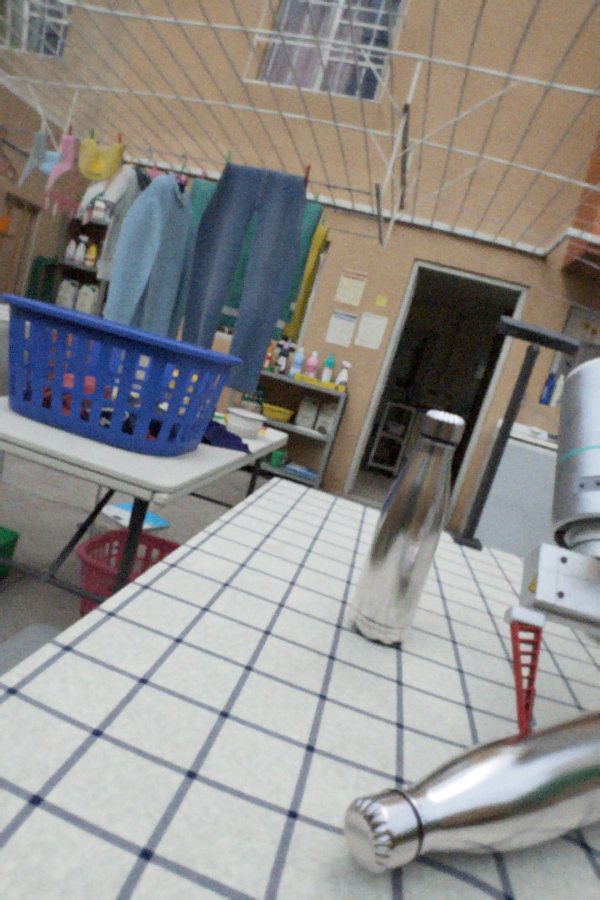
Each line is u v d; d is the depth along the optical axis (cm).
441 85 414.7
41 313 101.8
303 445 469.2
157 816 28.6
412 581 55.0
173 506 307.5
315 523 94.9
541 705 52.6
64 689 36.9
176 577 59.1
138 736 34.6
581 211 391.0
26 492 266.7
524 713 38.1
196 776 32.6
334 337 453.5
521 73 400.9
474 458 441.1
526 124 405.0
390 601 55.3
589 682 60.5
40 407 106.9
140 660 42.9
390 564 55.0
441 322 803.3
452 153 419.6
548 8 393.2
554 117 399.8
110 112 473.2
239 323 235.8
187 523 286.1
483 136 413.1
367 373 451.4
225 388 478.4
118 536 191.9
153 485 90.1
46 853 24.5
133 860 25.3
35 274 438.5
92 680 38.8
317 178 443.2
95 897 23.3
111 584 200.0
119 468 91.8
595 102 392.5
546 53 395.8
